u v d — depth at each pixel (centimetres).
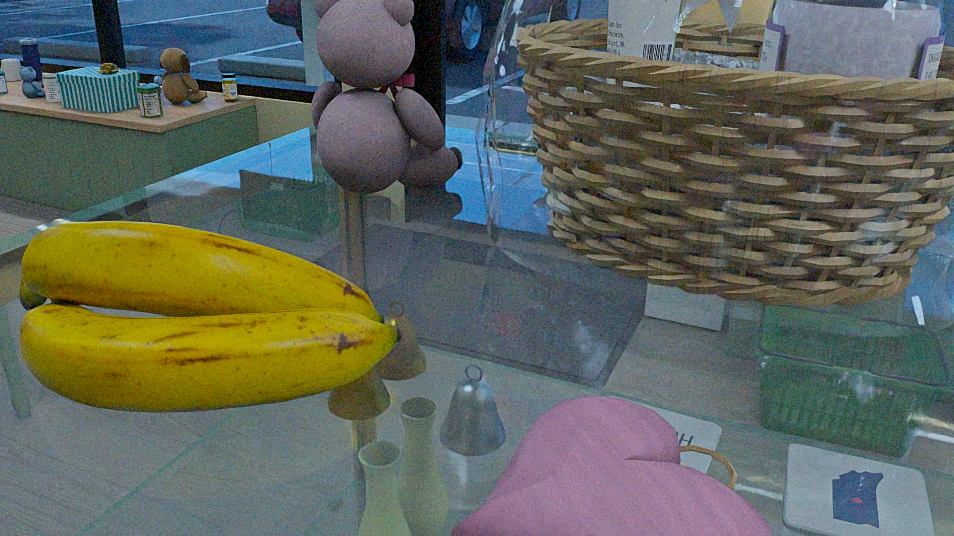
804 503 54.9
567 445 24.3
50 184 326.4
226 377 27.7
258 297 30.7
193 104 317.3
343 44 47.8
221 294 30.0
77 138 308.6
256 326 28.6
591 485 22.5
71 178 319.1
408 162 52.5
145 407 27.9
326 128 50.3
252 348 27.9
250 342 28.0
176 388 27.5
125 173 303.9
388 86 54.3
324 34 48.5
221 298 30.1
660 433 25.3
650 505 21.8
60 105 314.0
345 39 47.7
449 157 54.0
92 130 303.1
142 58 681.3
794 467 58.6
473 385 60.4
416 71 300.9
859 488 56.4
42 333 28.7
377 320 35.2
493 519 22.1
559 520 21.6
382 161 50.3
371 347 30.3
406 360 70.6
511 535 21.9
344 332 29.6
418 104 50.2
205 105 315.8
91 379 27.5
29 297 35.7
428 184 53.4
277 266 31.2
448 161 53.8
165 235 29.7
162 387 27.4
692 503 22.0
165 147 289.4
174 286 29.5
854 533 52.1
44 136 316.9
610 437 24.6
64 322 29.0
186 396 27.7
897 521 53.1
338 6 48.5
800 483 56.9
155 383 27.3
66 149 313.9
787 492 56.0
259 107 331.0
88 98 303.3
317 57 506.8
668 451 24.9
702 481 23.0
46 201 331.8
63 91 307.3
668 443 25.1
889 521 53.1
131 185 304.9
